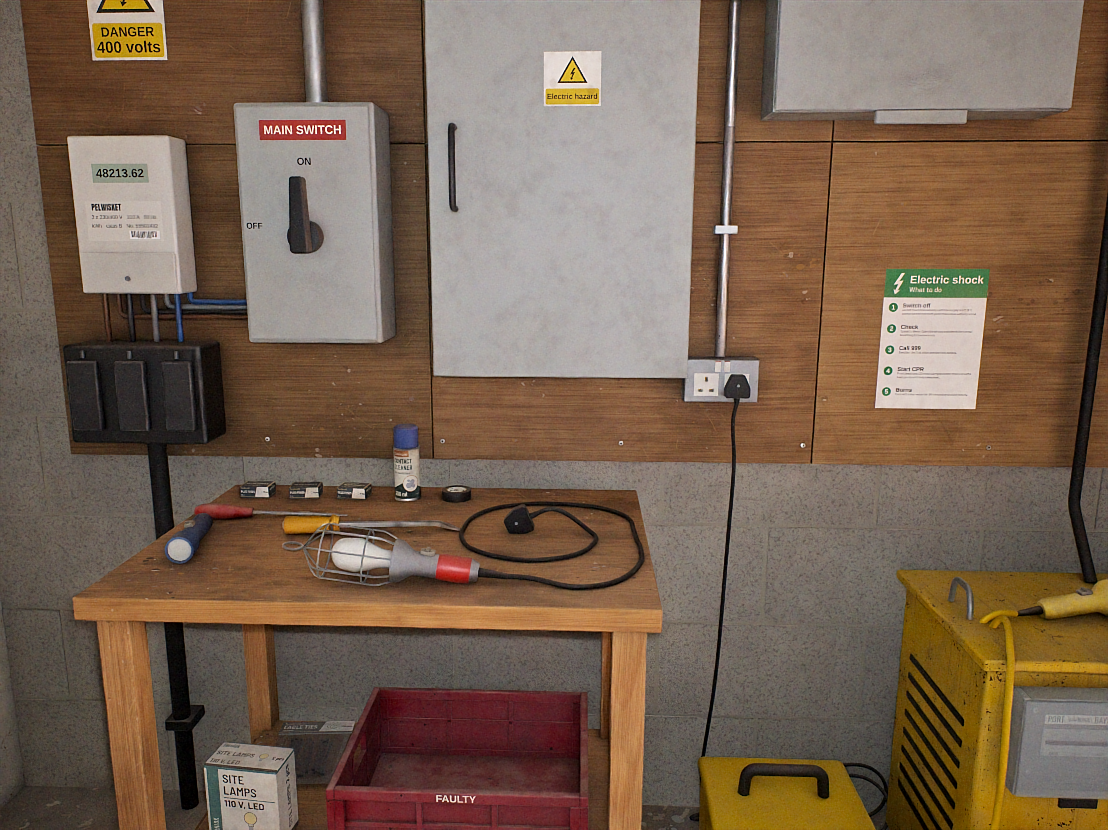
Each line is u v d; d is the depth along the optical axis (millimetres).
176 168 1653
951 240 1662
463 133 1512
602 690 1809
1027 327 1688
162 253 1657
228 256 1735
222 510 1582
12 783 1974
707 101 1632
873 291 1688
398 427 1687
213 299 1736
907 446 1747
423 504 1688
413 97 1656
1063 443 1731
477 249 1551
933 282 1679
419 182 1688
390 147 1677
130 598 1240
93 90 1682
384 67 1648
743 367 1687
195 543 1386
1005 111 1516
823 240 1674
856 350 1713
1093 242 1650
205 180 1707
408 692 1739
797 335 1713
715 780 1645
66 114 1694
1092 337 1650
